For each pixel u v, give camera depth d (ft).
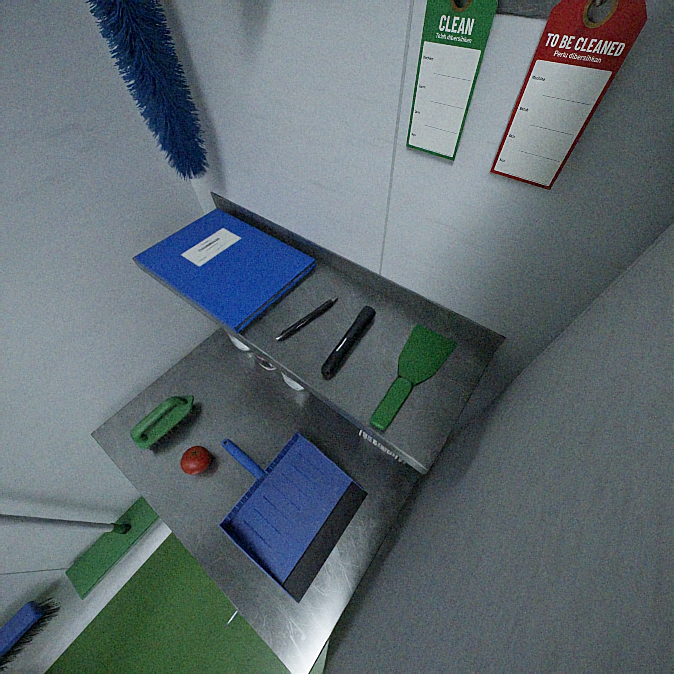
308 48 1.140
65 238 1.931
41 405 2.317
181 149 1.609
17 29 1.404
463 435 1.966
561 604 0.383
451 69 0.894
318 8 1.030
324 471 2.357
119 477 3.367
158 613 4.057
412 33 0.921
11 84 1.467
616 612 0.309
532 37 0.777
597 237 0.983
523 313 1.345
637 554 0.324
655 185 0.822
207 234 2.115
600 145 0.835
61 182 1.785
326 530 2.129
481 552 0.692
